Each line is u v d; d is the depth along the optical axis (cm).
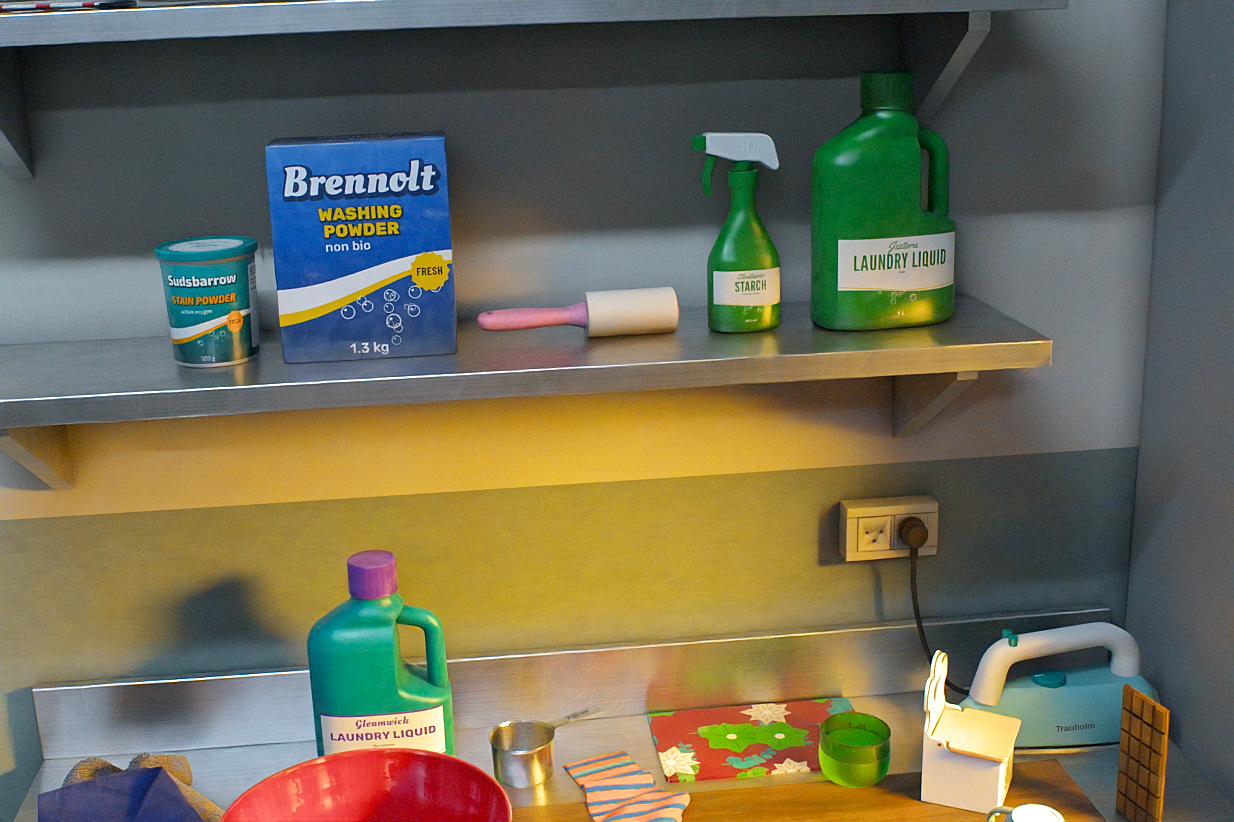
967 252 178.4
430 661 170.8
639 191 171.9
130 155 164.2
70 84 161.3
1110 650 177.9
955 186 176.0
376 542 179.8
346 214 151.0
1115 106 175.6
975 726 165.9
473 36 165.0
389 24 138.6
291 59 163.4
